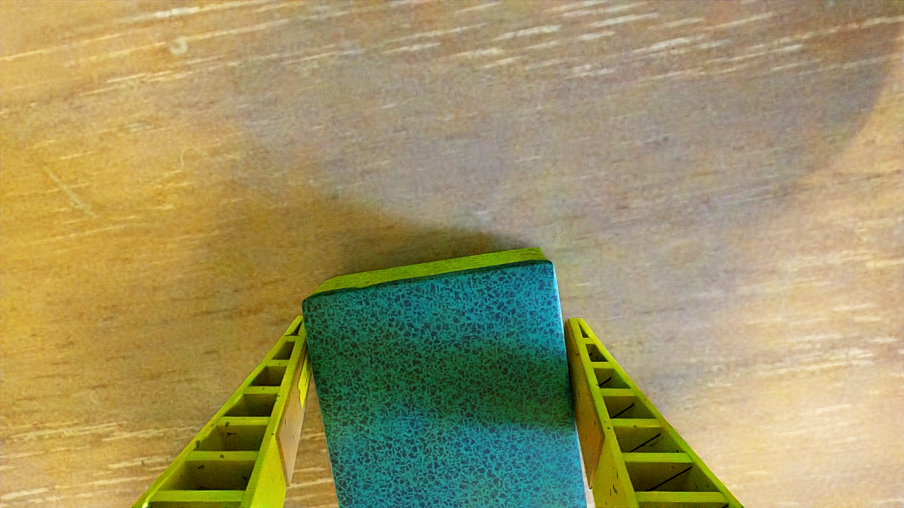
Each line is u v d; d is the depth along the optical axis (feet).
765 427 0.653
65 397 0.698
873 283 0.626
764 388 0.648
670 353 0.649
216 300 0.671
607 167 0.626
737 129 0.614
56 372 0.694
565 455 0.564
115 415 0.697
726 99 0.610
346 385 0.559
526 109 0.623
